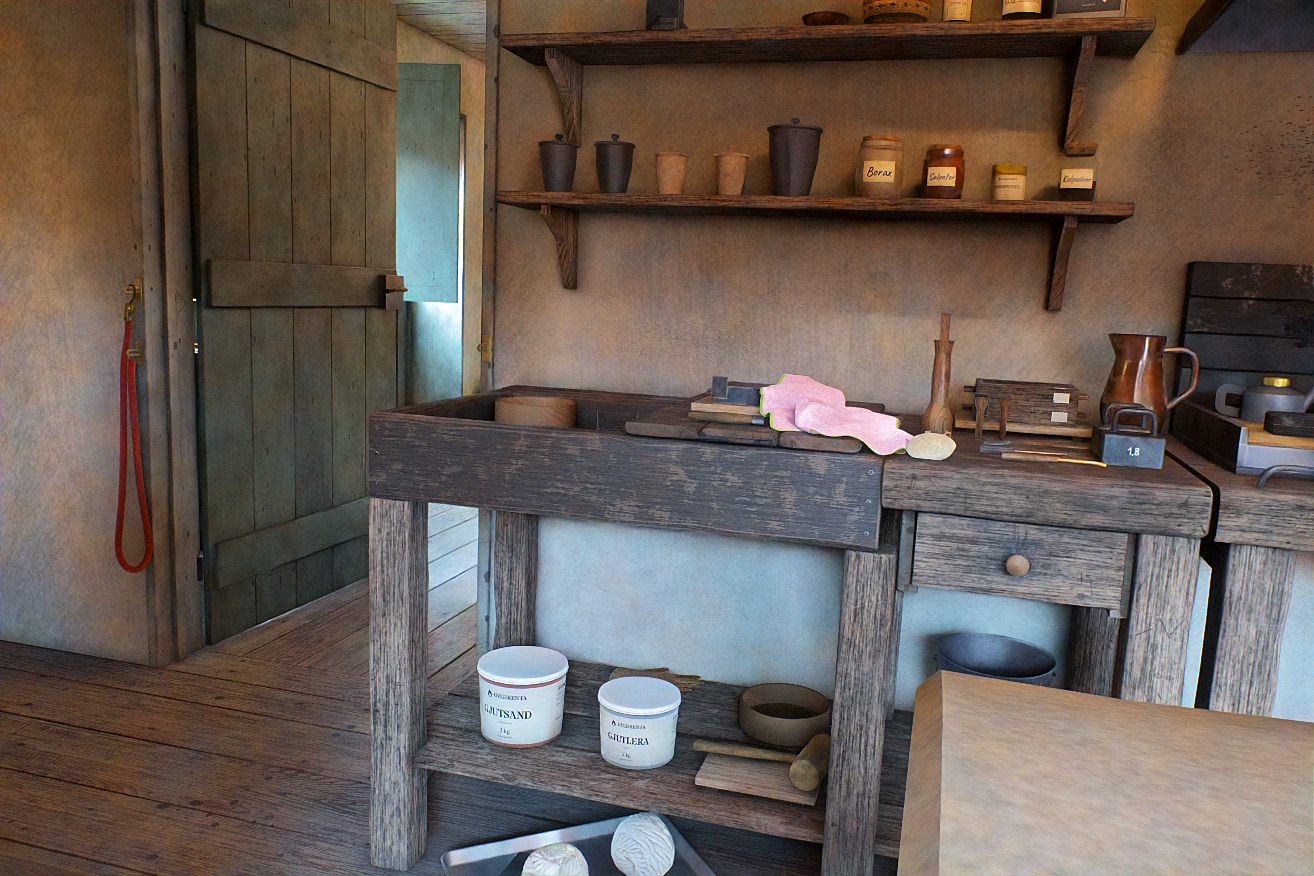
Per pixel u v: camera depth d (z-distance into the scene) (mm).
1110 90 1905
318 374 3230
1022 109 1951
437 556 3951
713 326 2180
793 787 1726
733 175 1994
